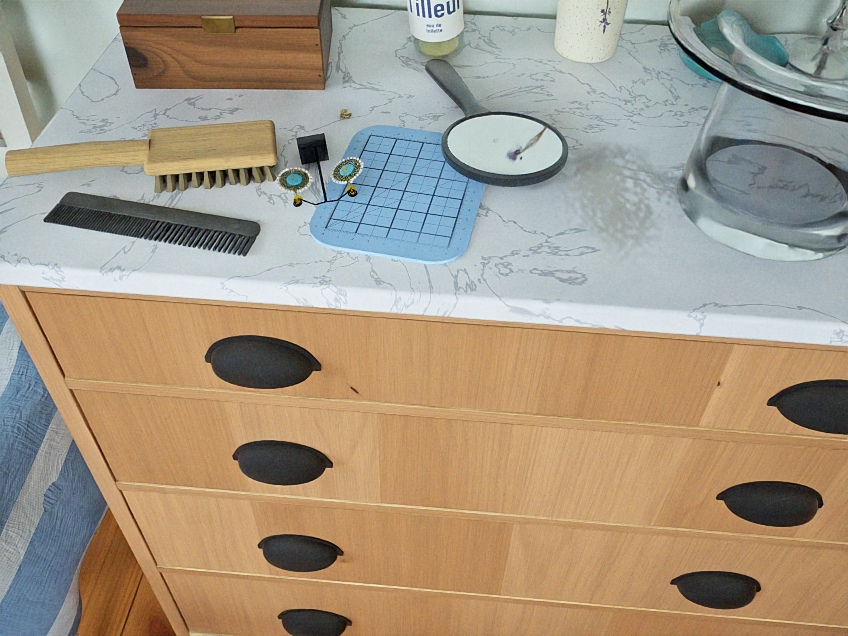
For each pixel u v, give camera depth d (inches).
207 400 29.04
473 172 26.43
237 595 41.15
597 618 39.56
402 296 23.28
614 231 25.41
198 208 25.79
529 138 28.09
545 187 26.99
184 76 30.61
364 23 35.31
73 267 23.72
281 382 26.31
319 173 26.64
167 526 36.32
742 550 33.59
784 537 32.64
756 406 26.68
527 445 29.39
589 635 41.10
